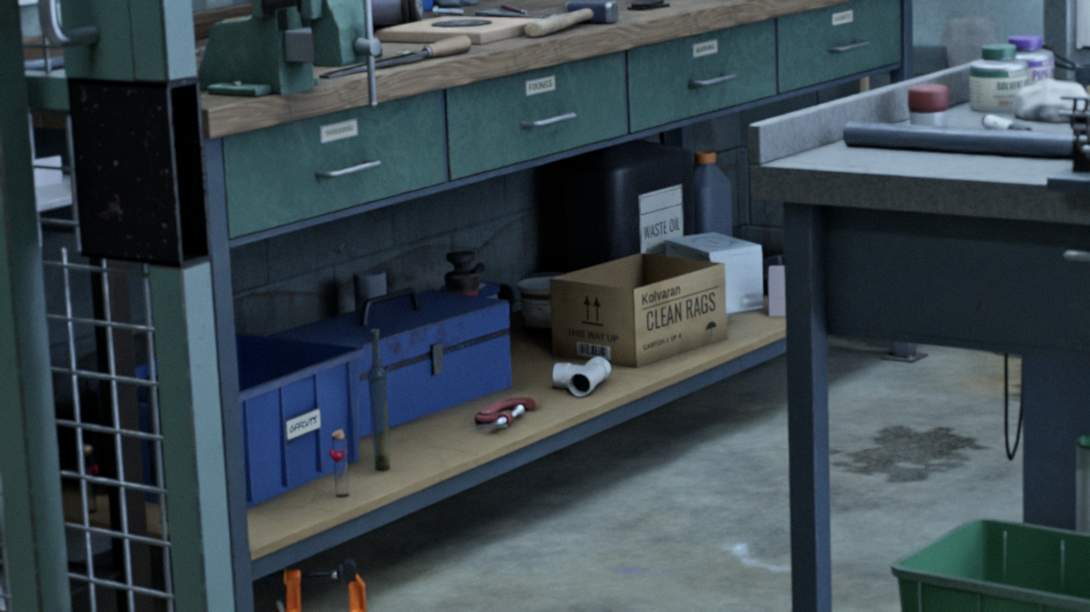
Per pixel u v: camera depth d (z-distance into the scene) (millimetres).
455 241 5467
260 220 3942
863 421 5325
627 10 4919
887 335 3200
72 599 4392
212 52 3941
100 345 3796
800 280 3210
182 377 2232
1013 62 3525
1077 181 2883
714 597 4264
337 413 4399
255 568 4004
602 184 5543
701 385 5084
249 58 3900
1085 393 3806
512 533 4660
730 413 5434
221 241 3863
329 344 4476
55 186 3741
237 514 3950
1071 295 3046
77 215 2298
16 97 2227
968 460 5006
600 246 5579
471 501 4871
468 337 4831
